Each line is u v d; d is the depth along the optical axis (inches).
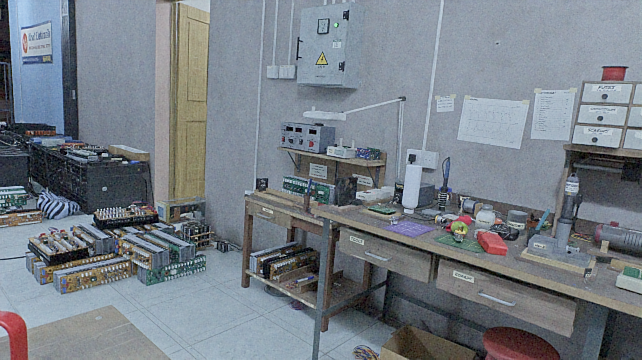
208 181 145.82
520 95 74.40
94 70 208.18
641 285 43.80
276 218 94.68
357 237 66.48
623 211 65.54
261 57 120.35
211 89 139.94
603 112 57.47
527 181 74.78
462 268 54.86
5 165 167.12
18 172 166.63
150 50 166.76
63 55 228.19
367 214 67.54
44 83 266.64
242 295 102.12
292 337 85.41
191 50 175.72
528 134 74.03
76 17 218.98
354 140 95.86
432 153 85.35
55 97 253.78
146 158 173.96
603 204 67.26
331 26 94.82
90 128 218.40
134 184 168.16
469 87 80.52
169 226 123.69
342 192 71.35
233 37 129.47
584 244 61.76
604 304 42.94
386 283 93.59
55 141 194.84
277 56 116.61
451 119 83.52
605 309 45.00
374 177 96.30
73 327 26.14
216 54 136.34
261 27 120.19
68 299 93.39
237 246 136.39
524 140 74.56
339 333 88.38
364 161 89.68
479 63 78.84
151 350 24.44
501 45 75.89
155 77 165.85
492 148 78.50
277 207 93.97
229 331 85.74
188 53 174.66
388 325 93.38
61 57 238.45
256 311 94.87
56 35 243.08
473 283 54.00
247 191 128.68
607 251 57.44
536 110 72.77
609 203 66.70
